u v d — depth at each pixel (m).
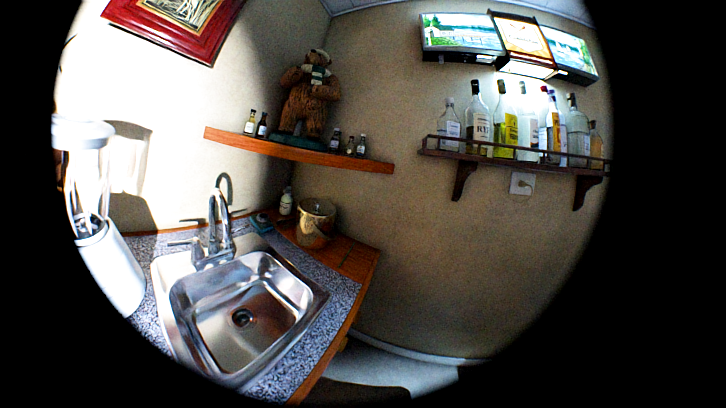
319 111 0.568
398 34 0.601
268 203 0.620
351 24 0.777
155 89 0.208
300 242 0.412
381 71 0.613
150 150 0.207
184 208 0.283
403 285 0.348
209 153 0.376
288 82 0.520
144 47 0.151
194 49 0.250
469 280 0.226
